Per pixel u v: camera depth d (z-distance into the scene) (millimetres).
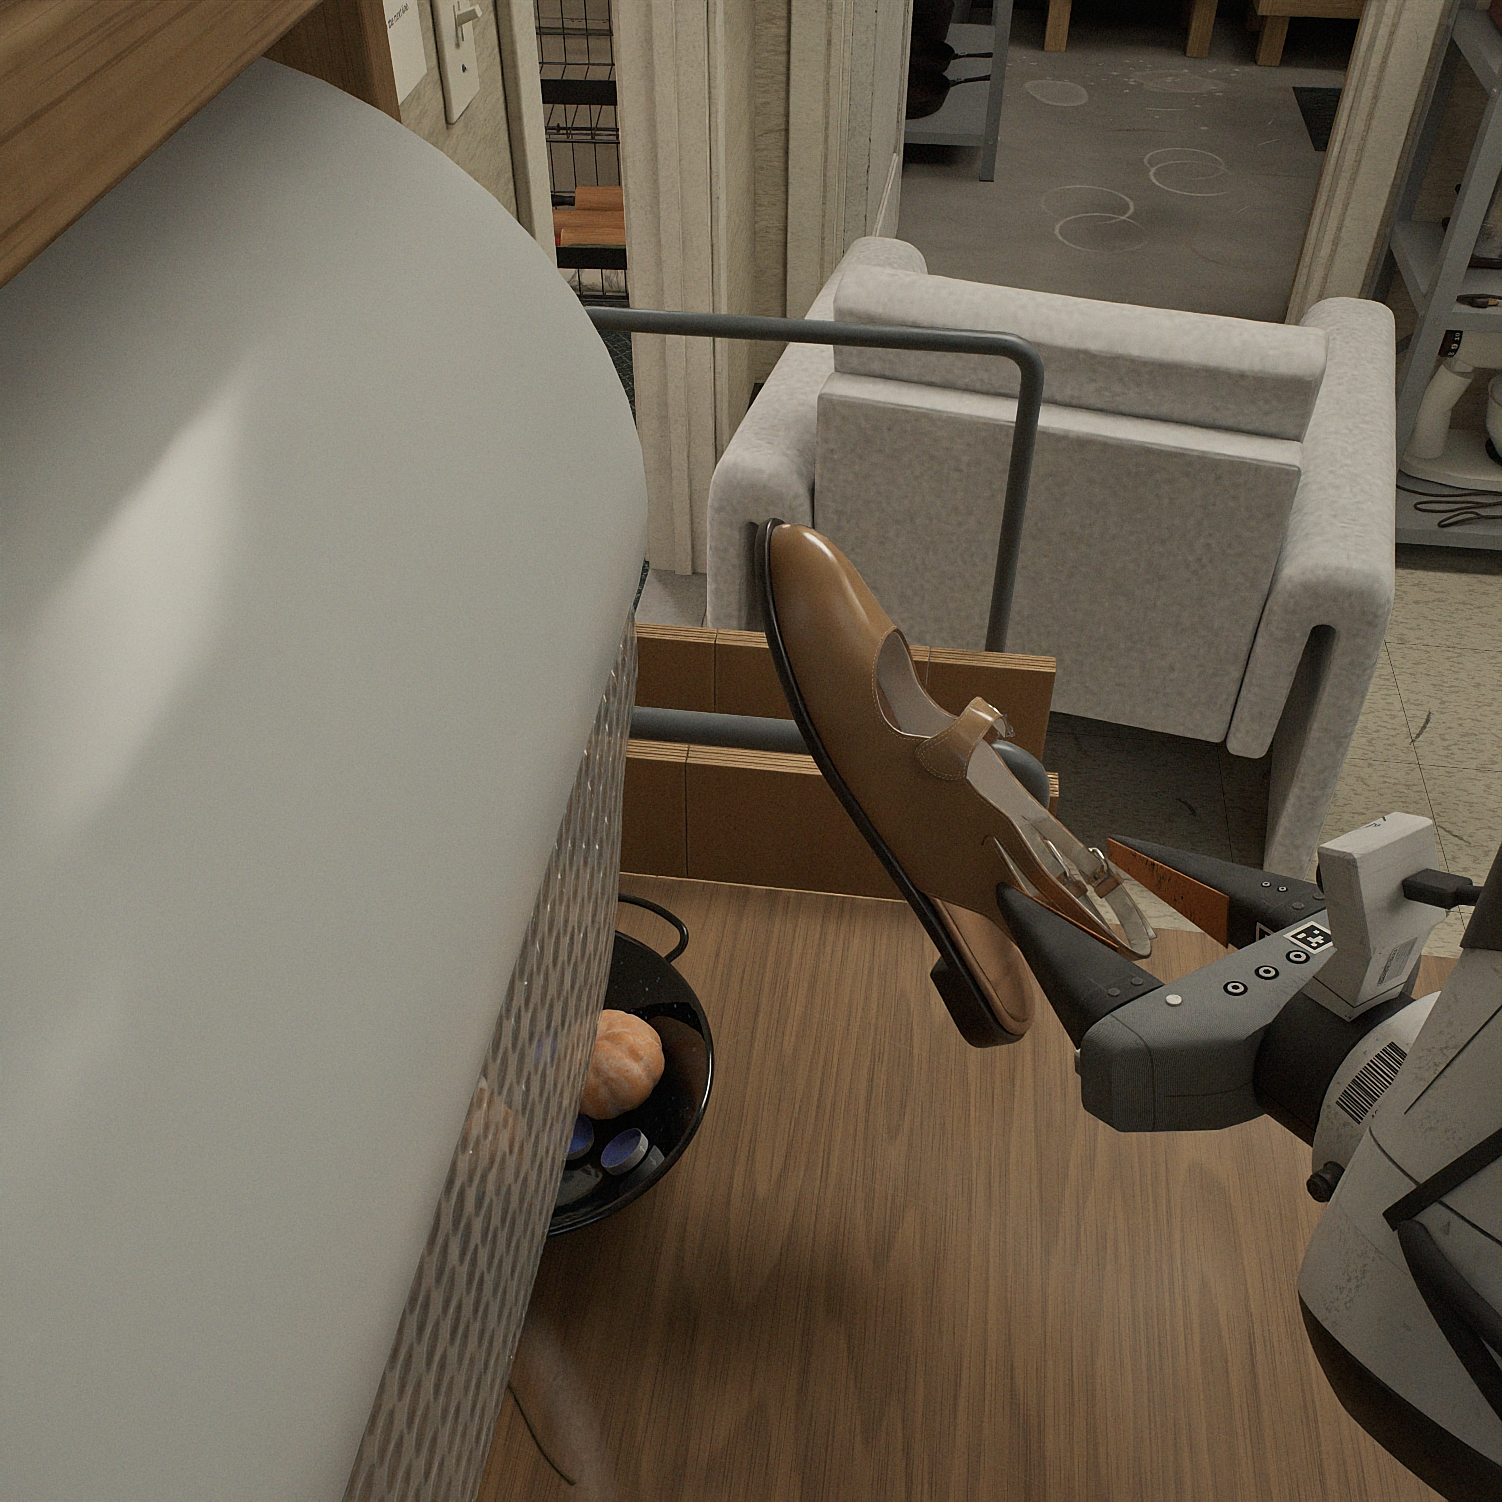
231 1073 208
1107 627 1907
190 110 177
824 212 2741
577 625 343
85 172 157
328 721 247
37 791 201
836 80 2582
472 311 330
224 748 227
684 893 919
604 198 3158
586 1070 771
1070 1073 821
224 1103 206
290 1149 216
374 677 260
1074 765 2317
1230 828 2216
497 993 301
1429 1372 345
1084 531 1826
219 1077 206
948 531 1886
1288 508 1727
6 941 188
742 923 901
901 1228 753
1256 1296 726
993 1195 767
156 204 289
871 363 1824
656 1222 756
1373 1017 498
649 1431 680
